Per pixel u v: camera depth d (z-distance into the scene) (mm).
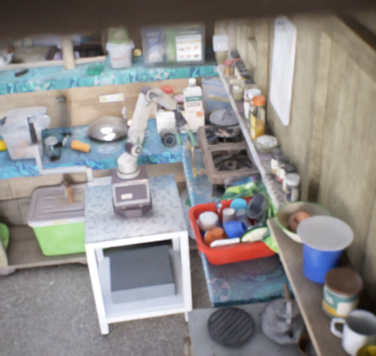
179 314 3351
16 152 3368
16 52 5923
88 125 3695
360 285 1503
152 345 3162
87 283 3627
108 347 3171
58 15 148
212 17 158
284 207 1901
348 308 1518
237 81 3116
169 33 169
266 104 2735
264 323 2102
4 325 3357
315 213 1899
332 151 1826
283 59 2261
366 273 1633
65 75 3512
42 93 3554
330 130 1826
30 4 144
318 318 1558
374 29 1414
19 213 4035
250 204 2649
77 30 158
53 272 3736
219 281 2375
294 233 1771
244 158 2987
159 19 156
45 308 3458
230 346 2079
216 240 2465
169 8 150
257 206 2667
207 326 2144
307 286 1666
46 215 3611
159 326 3279
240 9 155
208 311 2234
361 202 1619
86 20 151
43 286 3626
